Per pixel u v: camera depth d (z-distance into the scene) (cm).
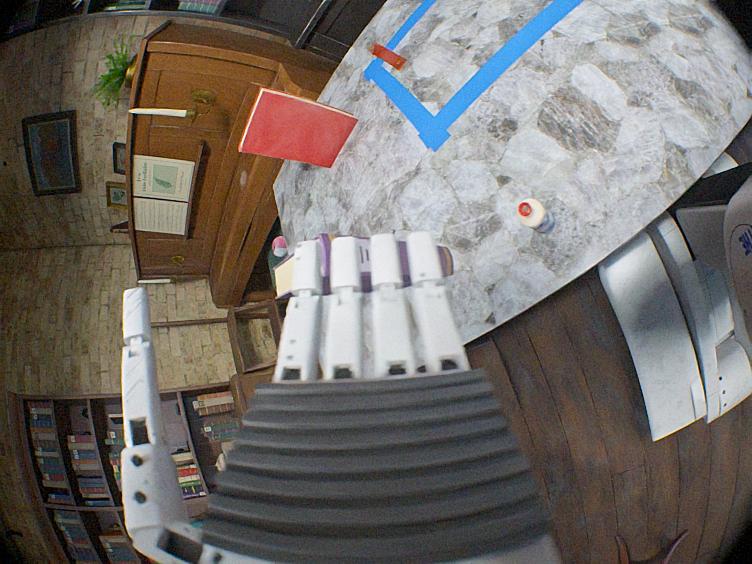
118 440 82.4
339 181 58.0
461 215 35.9
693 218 17.4
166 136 79.4
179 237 132.0
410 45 39.4
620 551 37.1
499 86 28.5
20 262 80.1
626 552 34.0
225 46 60.6
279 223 134.3
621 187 19.3
